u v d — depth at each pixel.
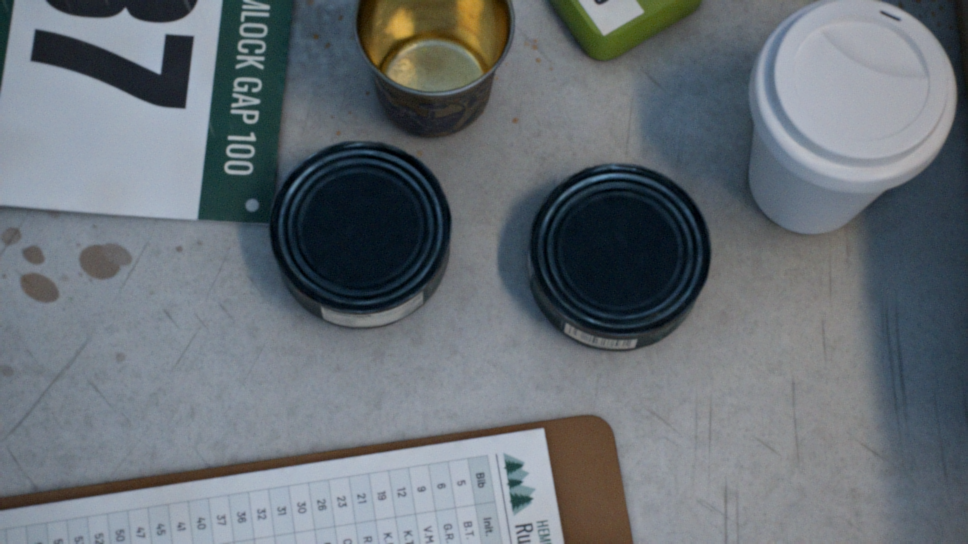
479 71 0.939
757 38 0.953
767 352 0.901
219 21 0.948
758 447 0.886
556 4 0.945
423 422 0.887
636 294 0.878
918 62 0.820
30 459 0.878
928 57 0.816
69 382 0.890
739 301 0.909
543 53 0.948
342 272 0.878
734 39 0.952
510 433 0.879
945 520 0.877
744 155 0.933
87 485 0.872
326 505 0.867
